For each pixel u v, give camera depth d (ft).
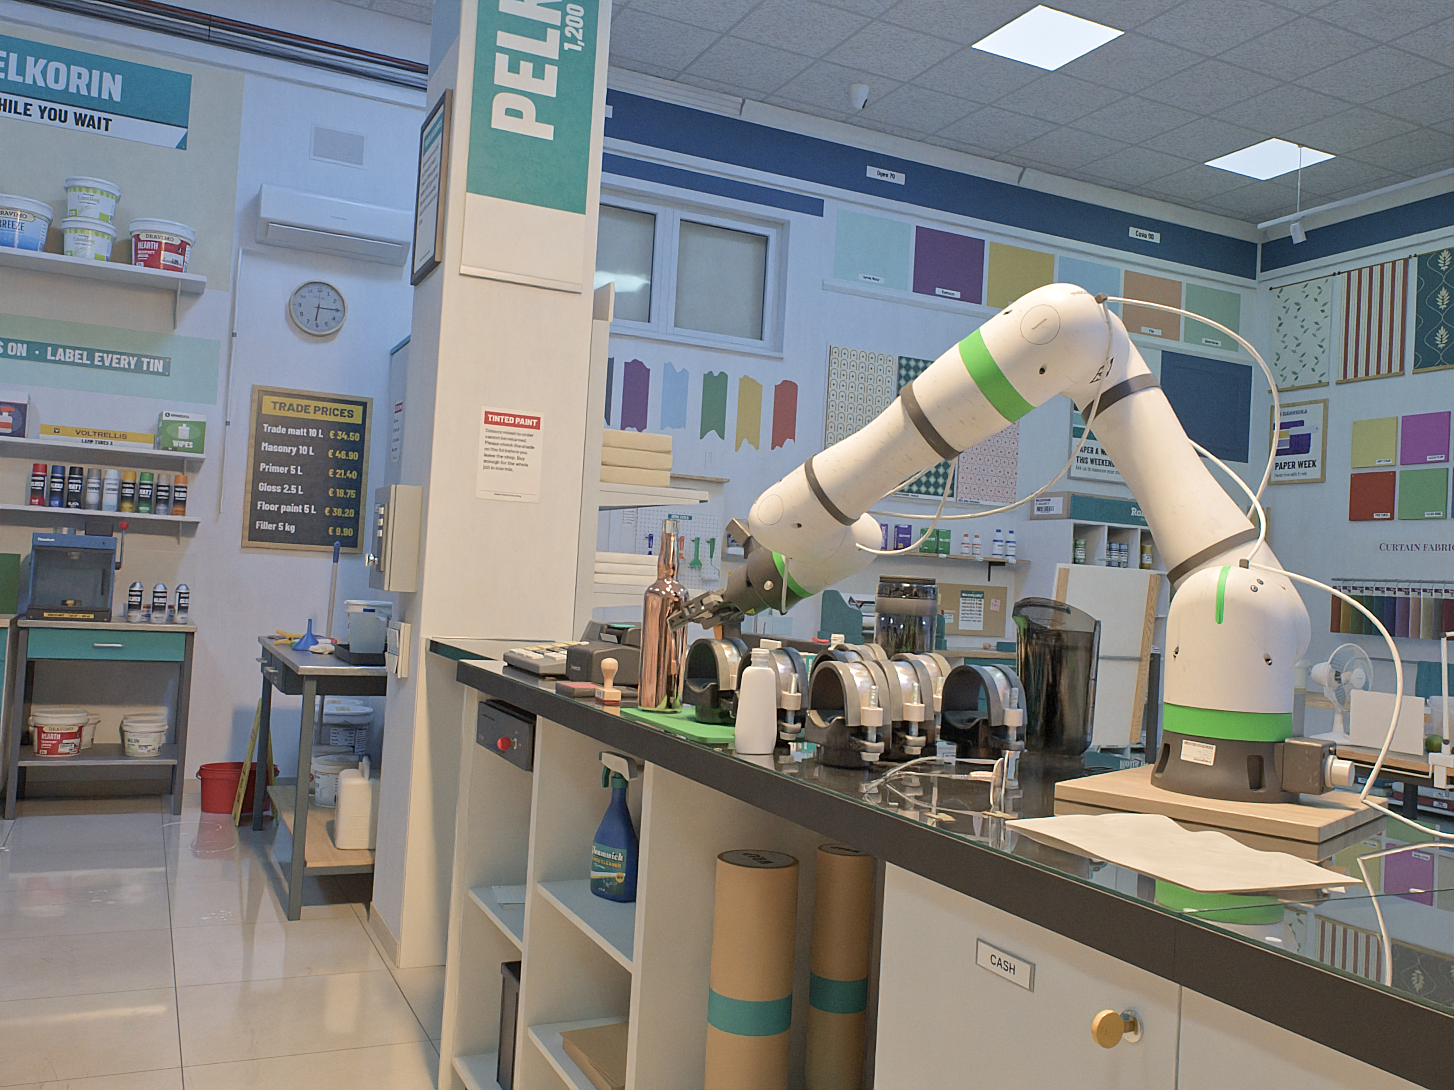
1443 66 21.922
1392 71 22.252
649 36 22.587
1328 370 29.709
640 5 21.377
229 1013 10.938
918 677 5.244
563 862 7.984
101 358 20.237
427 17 22.330
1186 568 5.048
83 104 20.146
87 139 20.185
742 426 25.336
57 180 19.992
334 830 15.114
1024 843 3.801
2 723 18.076
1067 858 3.616
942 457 5.151
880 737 4.948
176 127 20.746
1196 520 5.046
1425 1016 2.346
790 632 25.754
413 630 12.872
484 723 9.138
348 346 21.953
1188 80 23.132
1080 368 4.875
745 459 25.362
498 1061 8.908
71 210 19.424
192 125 20.872
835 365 26.195
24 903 13.903
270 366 21.383
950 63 22.988
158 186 20.638
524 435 13.043
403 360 21.261
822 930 6.226
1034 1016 3.440
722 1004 5.844
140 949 12.542
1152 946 2.973
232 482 21.103
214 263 21.005
